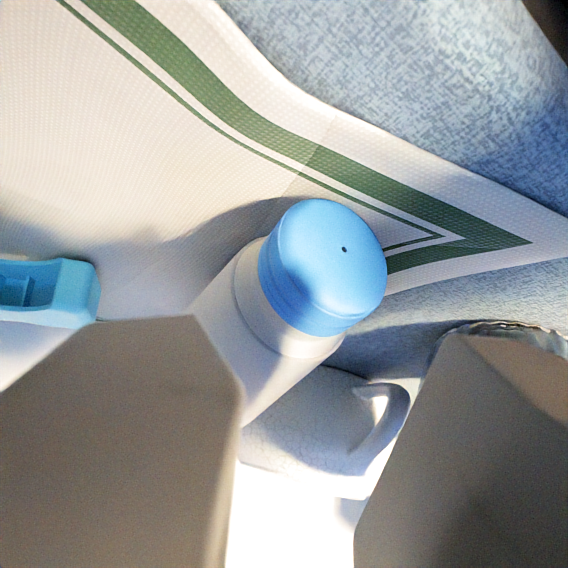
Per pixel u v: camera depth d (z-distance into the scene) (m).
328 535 0.534
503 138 0.095
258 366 0.145
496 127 0.093
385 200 0.122
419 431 0.073
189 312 0.170
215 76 0.096
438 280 0.154
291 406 0.272
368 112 0.098
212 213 0.153
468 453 0.056
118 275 0.233
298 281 0.114
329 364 0.287
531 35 0.084
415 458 0.073
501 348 0.060
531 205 0.109
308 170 0.119
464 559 0.057
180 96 0.104
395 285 0.165
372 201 0.124
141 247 0.194
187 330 0.054
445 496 0.061
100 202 0.166
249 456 0.290
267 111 0.100
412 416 0.077
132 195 0.155
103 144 0.132
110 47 0.097
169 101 0.107
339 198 0.127
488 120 0.092
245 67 0.092
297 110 0.098
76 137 0.132
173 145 0.123
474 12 0.078
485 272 0.144
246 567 0.477
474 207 0.115
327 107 0.096
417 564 0.067
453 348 0.064
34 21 0.097
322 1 0.079
